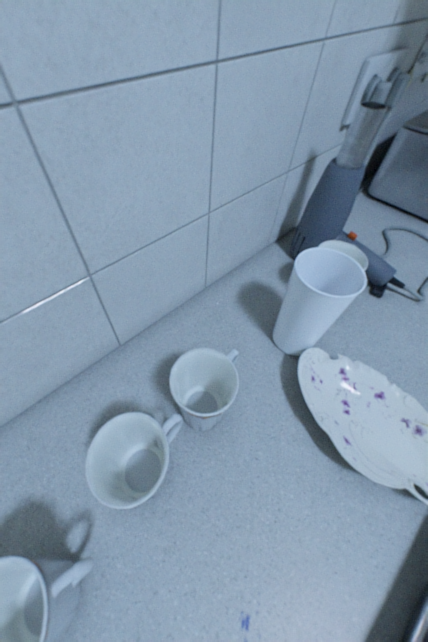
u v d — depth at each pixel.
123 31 0.186
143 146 0.246
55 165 0.207
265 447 0.330
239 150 0.334
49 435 0.339
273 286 0.496
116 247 0.295
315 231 0.465
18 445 0.332
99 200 0.249
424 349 0.414
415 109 0.672
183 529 0.282
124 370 0.393
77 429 0.343
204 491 0.303
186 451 0.328
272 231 0.538
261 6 0.242
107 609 0.247
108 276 0.313
